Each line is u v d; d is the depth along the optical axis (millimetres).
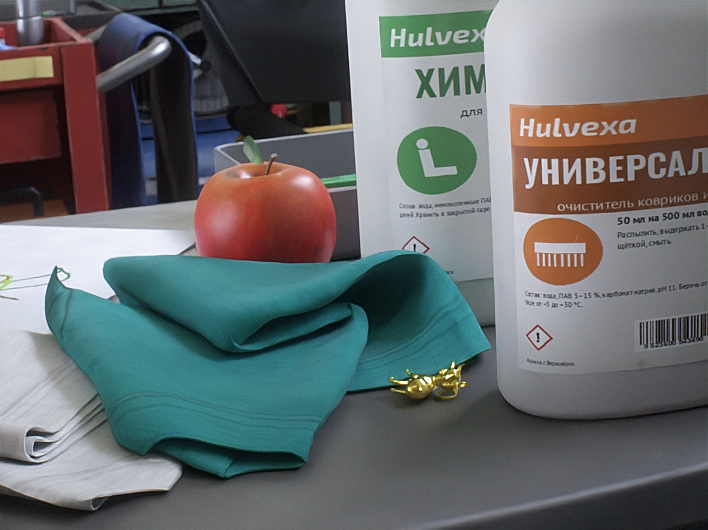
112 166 2017
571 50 404
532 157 414
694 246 414
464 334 483
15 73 1672
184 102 1858
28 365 491
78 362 469
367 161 528
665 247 413
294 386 456
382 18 508
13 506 392
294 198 561
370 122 522
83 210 1712
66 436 426
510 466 397
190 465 406
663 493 380
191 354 482
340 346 479
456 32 505
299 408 433
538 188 415
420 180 513
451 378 456
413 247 518
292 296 490
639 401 420
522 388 430
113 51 1936
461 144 511
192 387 444
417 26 504
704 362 421
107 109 2036
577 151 409
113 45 1948
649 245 412
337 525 367
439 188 513
